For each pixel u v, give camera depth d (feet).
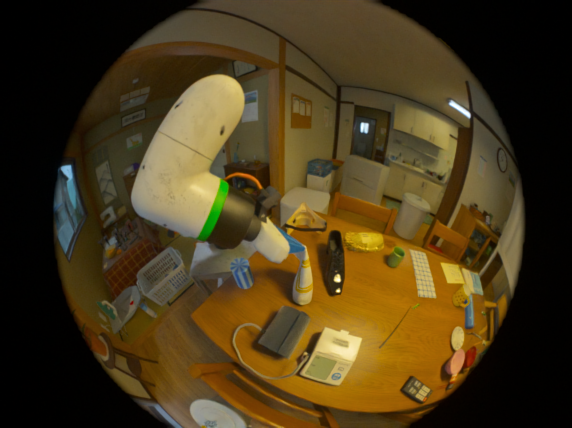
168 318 2.675
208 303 1.380
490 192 1.374
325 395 0.617
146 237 3.679
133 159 5.366
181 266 3.444
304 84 4.645
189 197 0.506
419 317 1.074
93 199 2.971
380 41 1.333
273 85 3.621
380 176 6.370
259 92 4.330
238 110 0.494
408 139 7.272
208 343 2.445
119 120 2.935
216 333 1.108
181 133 0.381
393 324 1.117
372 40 1.469
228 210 0.637
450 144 5.079
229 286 1.604
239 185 6.693
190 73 3.674
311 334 1.176
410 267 1.743
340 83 7.182
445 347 0.529
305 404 1.348
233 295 1.511
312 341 1.113
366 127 17.778
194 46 0.930
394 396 0.365
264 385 1.774
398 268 1.763
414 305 1.232
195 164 0.487
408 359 0.694
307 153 7.101
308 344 1.089
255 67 3.546
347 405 0.469
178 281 3.745
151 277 3.300
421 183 6.950
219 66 3.984
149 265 3.249
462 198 2.563
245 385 1.712
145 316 2.398
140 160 5.913
